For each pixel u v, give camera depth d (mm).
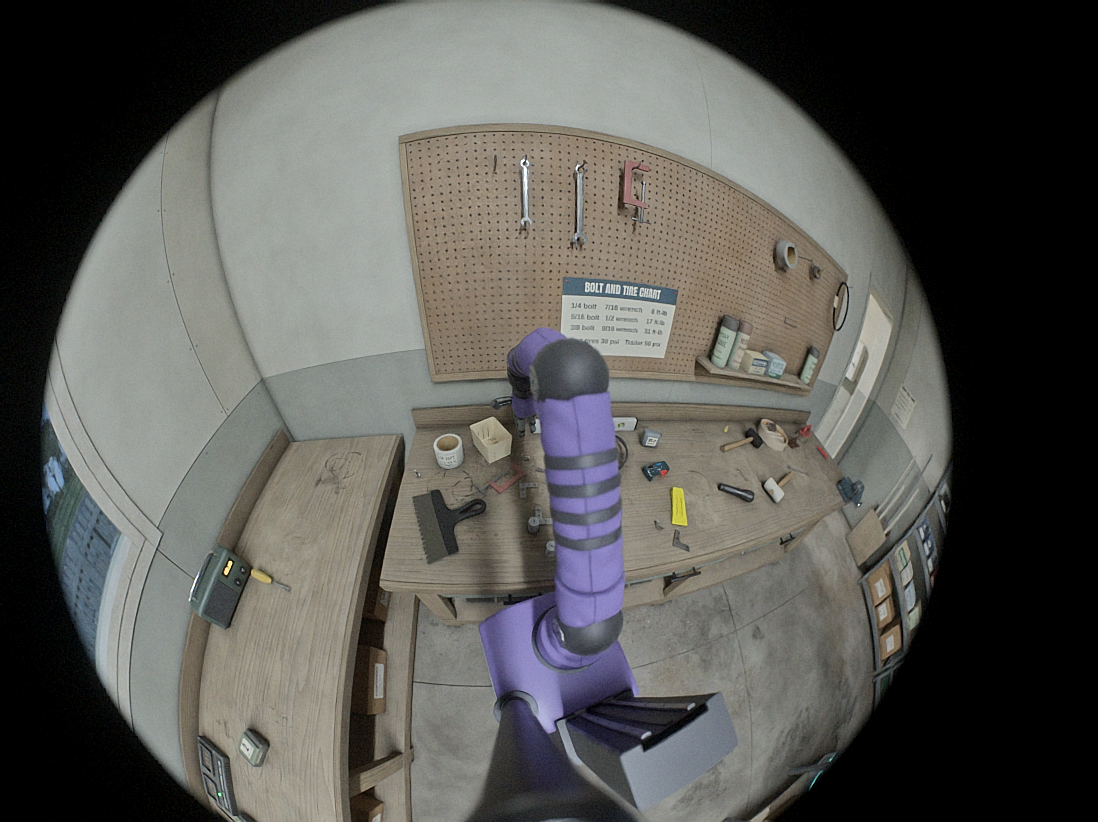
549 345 306
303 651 517
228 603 520
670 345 874
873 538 735
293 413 1088
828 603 866
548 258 696
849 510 1263
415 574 710
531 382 341
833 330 628
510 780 55
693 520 769
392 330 871
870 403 895
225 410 732
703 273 665
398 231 639
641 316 806
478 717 978
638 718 223
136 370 287
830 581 981
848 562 984
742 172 346
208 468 644
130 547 241
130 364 257
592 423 293
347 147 402
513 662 478
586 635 336
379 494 913
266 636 521
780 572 1241
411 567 725
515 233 644
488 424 1054
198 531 560
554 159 475
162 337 372
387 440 1109
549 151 457
